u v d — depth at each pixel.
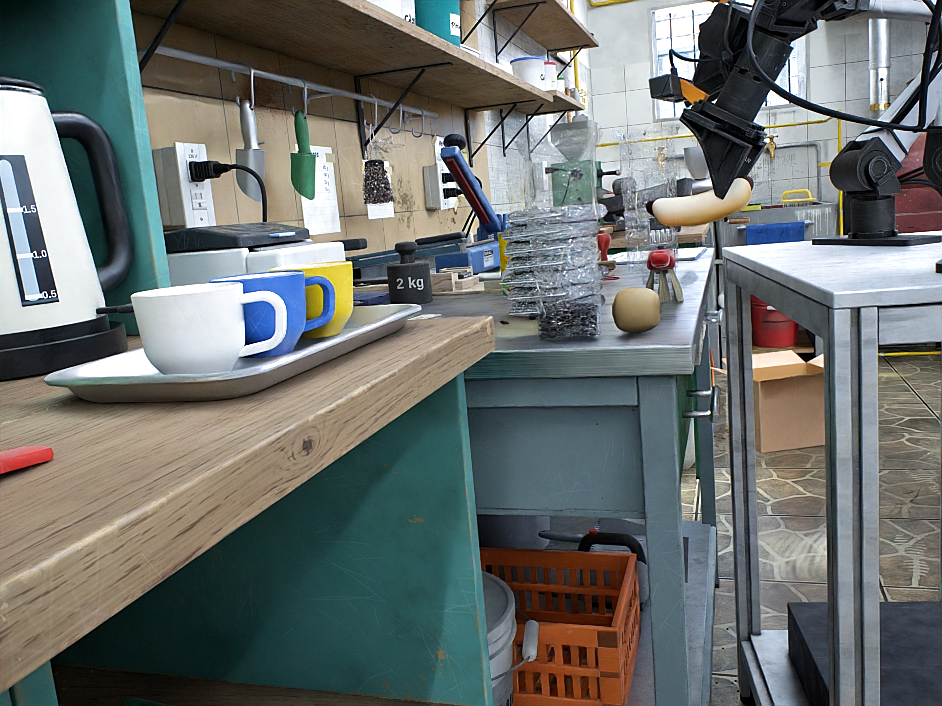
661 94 1.105
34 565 0.247
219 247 0.947
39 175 0.628
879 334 0.791
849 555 0.830
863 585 0.834
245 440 0.371
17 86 0.620
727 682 1.695
